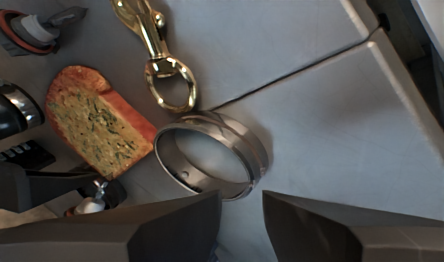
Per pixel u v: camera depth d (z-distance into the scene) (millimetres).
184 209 68
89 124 217
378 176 131
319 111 124
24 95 262
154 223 52
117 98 190
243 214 211
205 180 194
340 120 122
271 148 153
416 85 129
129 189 292
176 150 193
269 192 106
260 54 121
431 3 96
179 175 189
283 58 117
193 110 166
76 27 171
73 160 322
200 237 82
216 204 102
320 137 133
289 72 120
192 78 138
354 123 120
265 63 123
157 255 54
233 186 183
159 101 159
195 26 129
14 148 331
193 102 146
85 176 190
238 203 205
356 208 64
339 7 95
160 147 178
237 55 127
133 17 132
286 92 127
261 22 112
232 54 128
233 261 275
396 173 125
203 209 85
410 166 119
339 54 107
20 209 133
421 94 130
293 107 130
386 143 118
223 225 238
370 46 99
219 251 277
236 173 183
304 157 146
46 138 322
